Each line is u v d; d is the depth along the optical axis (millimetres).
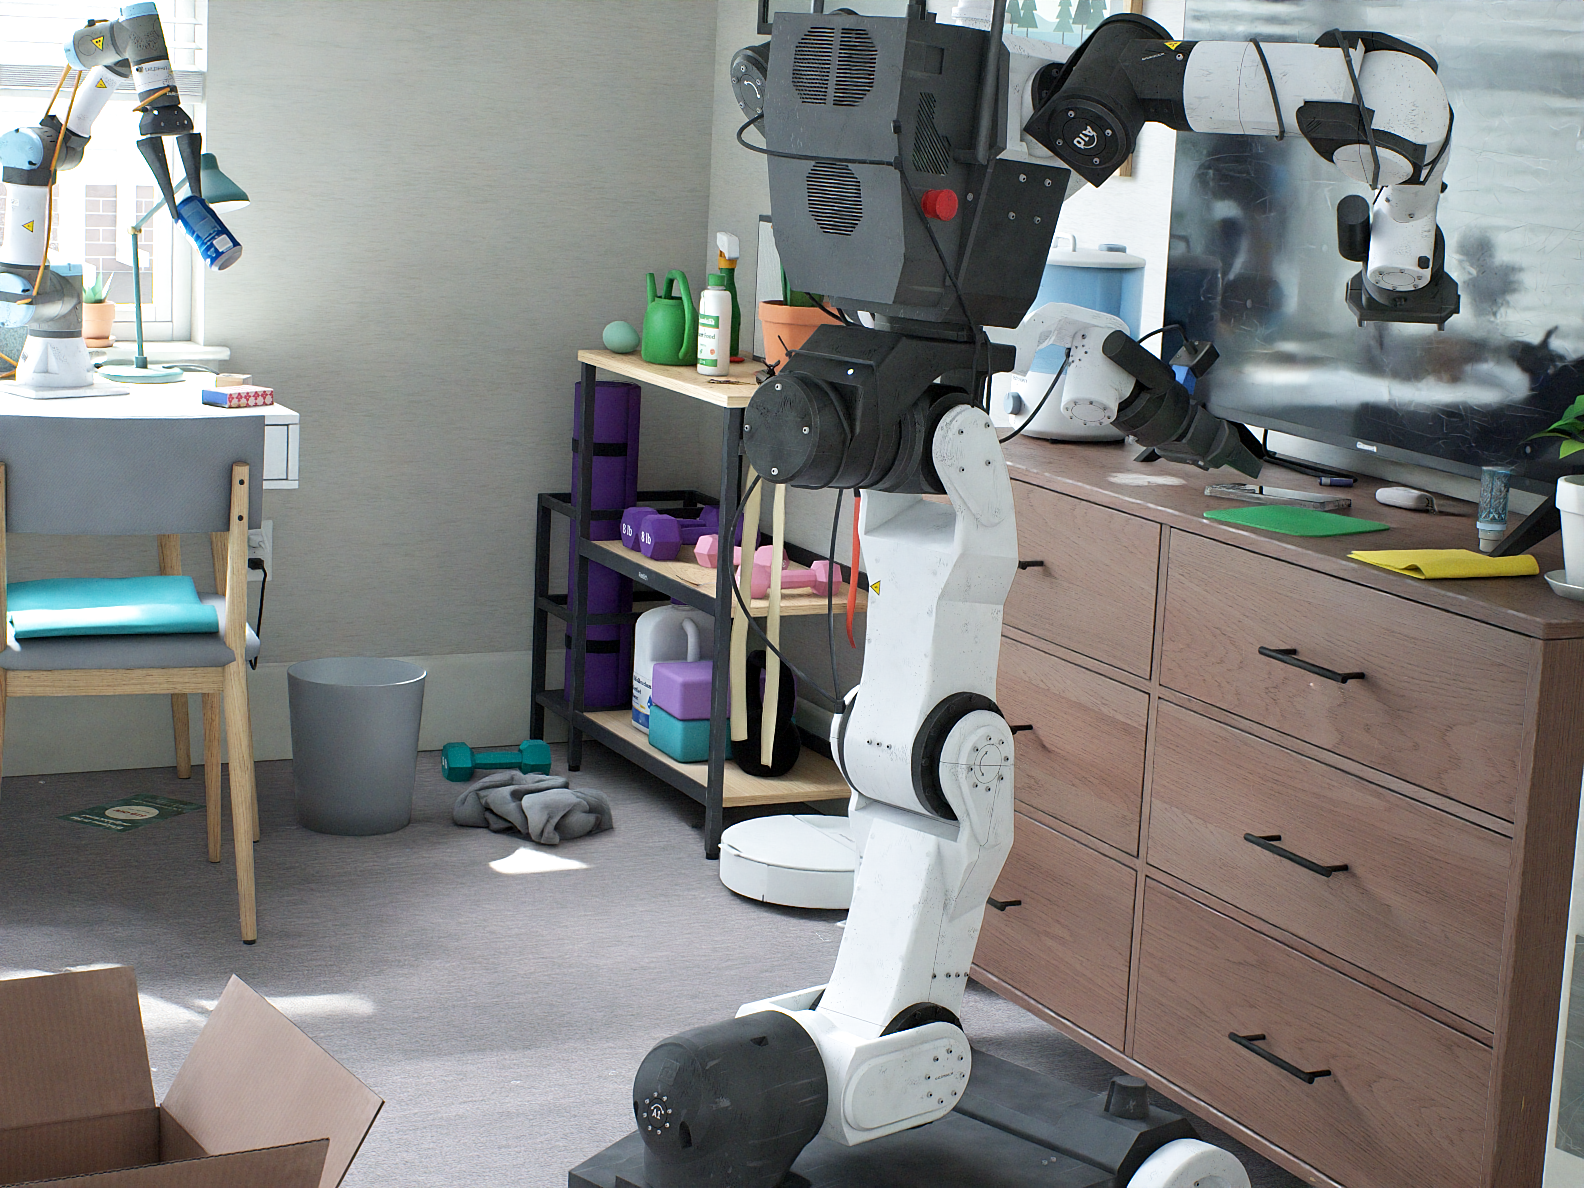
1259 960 3494
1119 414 3545
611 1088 4049
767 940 4741
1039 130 3045
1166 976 3673
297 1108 2821
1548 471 3432
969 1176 3339
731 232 5827
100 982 3055
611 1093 4030
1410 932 3237
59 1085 2999
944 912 3355
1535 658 3033
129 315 5547
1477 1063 3143
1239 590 3503
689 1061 3162
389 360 5690
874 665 3333
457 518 5808
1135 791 3721
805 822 5121
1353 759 3318
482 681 5879
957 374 3308
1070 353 3536
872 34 3057
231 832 5206
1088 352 3507
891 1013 3322
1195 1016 3619
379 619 5777
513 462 5837
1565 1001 1208
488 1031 4252
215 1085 2964
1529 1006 3102
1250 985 3512
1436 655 3180
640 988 4474
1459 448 3573
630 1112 3963
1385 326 3692
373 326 5664
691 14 5827
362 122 5582
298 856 5079
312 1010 4304
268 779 5574
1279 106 2937
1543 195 3422
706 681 5383
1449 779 3168
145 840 5130
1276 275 3893
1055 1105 3512
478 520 5828
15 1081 2981
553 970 4539
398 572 5776
